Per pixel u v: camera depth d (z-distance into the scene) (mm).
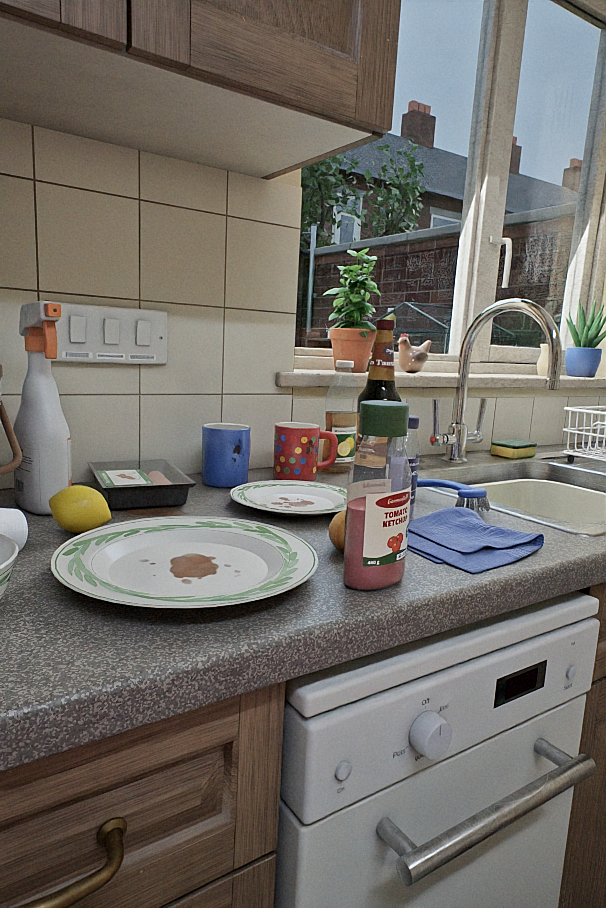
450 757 648
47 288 896
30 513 796
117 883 471
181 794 490
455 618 612
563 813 806
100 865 468
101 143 902
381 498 578
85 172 897
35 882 439
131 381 989
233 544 689
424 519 833
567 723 771
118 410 986
